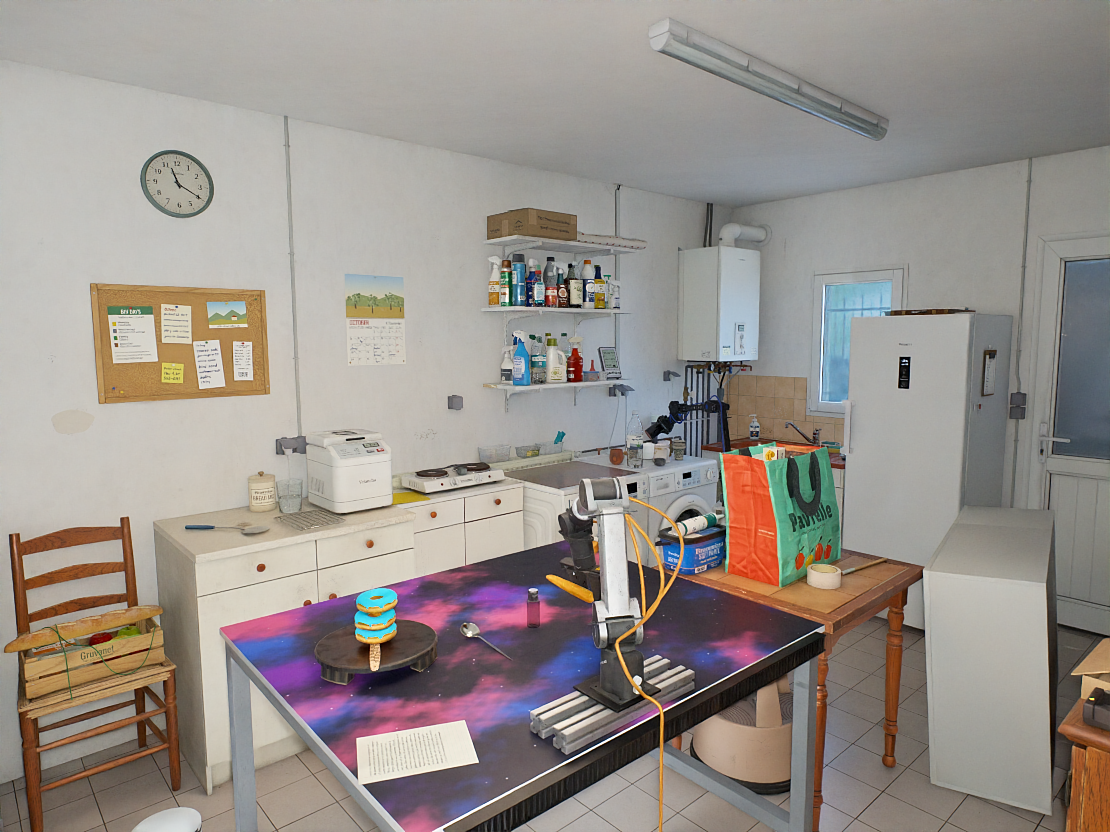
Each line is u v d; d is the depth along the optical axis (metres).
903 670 3.283
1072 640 3.595
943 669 2.394
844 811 2.311
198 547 2.379
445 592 2.118
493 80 2.552
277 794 2.413
